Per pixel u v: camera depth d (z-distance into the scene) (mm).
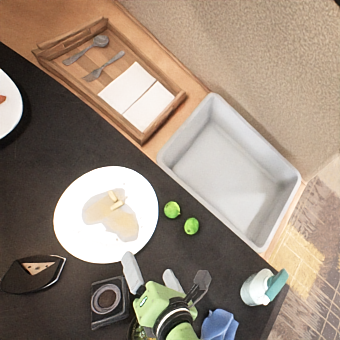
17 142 817
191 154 1301
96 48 1253
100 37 1268
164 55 1388
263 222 1352
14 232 765
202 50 1252
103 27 1275
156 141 1258
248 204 1348
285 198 1327
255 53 1103
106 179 850
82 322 758
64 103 880
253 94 1260
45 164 821
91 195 831
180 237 904
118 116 1209
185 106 1361
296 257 1858
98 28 1257
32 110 848
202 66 1324
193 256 904
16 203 780
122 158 898
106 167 852
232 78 1266
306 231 1942
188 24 1195
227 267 938
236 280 939
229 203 1311
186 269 886
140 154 924
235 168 1372
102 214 829
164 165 1104
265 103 1256
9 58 871
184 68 1413
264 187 1408
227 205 1304
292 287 1790
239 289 935
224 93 1370
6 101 818
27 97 854
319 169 1360
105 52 1263
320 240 1968
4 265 746
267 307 956
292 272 1818
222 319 874
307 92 1093
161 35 1336
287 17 944
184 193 947
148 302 527
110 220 832
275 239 1360
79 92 1173
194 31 1203
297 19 932
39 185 803
